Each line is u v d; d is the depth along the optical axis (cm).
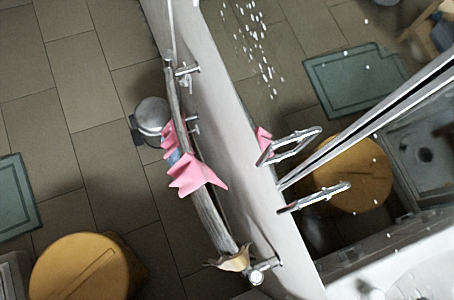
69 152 169.4
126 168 169.4
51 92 178.2
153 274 155.6
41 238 156.0
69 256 118.3
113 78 183.8
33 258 153.1
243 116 66.9
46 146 169.3
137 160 171.1
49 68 182.3
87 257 118.7
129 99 180.9
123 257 120.1
